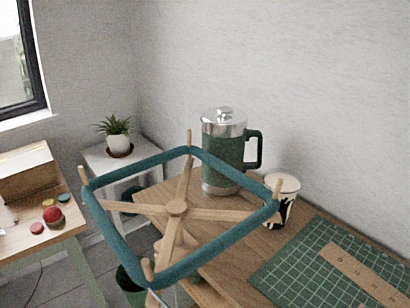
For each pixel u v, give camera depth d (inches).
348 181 23.76
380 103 18.93
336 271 19.58
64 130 48.36
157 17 40.28
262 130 31.00
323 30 20.69
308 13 21.14
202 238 23.62
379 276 18.55
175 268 13.35
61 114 46.66
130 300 45.36
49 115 44.69
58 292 50.21
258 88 29.28
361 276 18.71
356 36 18.55
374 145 20.52
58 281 52.77
